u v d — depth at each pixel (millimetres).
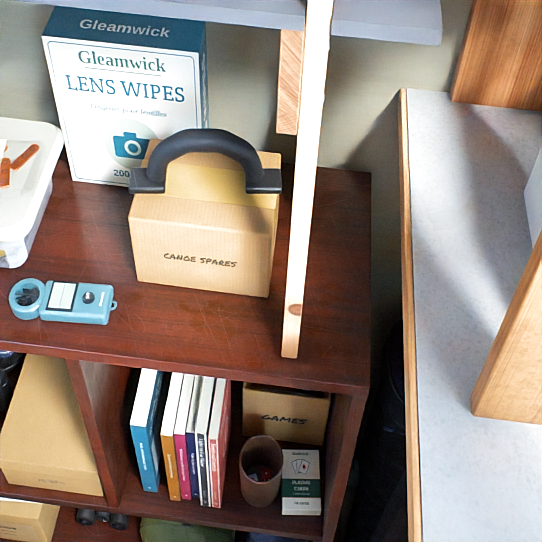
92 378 903
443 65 881
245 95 946
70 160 937
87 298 826
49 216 925
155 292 861
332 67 901
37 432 1104
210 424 991
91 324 832
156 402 1065
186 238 804
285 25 517
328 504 1043
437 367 671
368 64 892
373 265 1147
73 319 824
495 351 582
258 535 1268
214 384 1020
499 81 863
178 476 1085
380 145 978
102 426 974
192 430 995
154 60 814
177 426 998
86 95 860
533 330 547
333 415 1092
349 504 1638
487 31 819
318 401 1103
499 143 853
